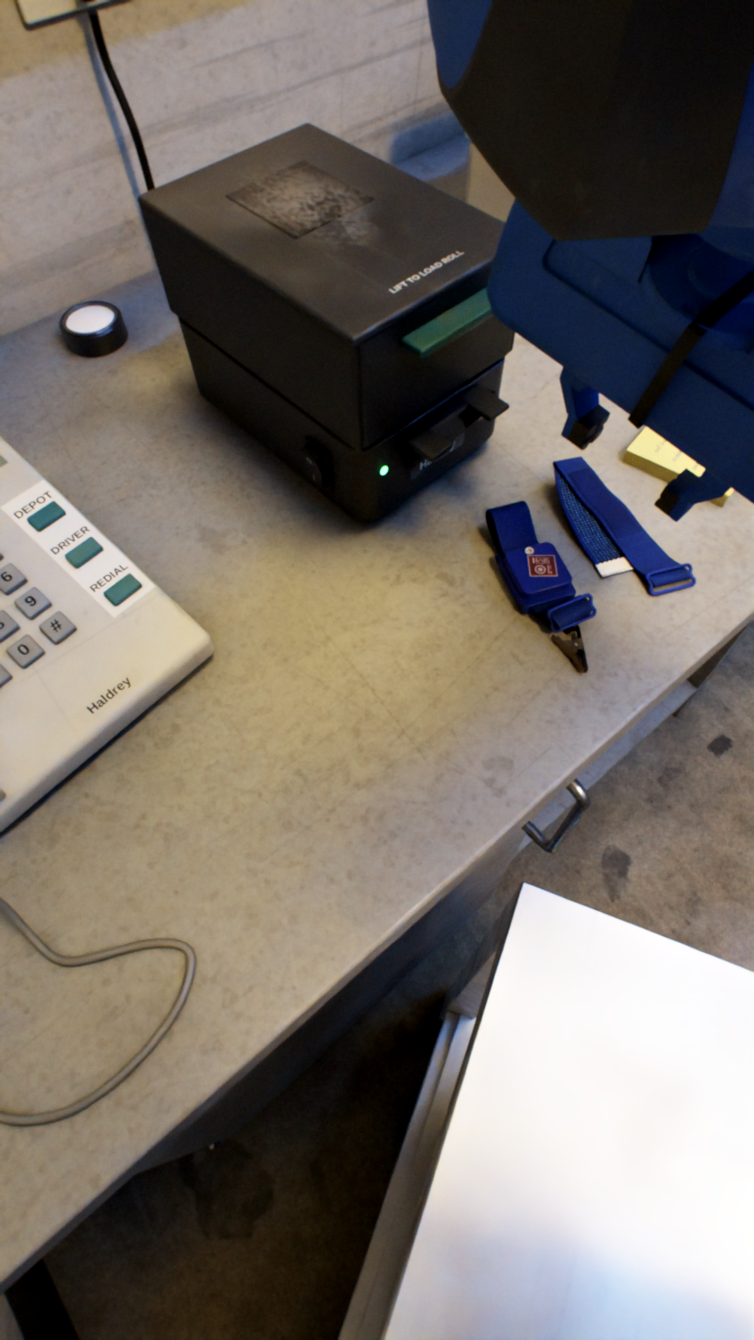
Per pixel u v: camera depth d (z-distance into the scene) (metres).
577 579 0.448
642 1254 0.316
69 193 0.551
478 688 0.408
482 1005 0.373
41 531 0.410
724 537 0.463
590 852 1.120
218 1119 0.639
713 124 0.099
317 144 0.442
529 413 0.527
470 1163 0.334
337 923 0.343
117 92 0.503
